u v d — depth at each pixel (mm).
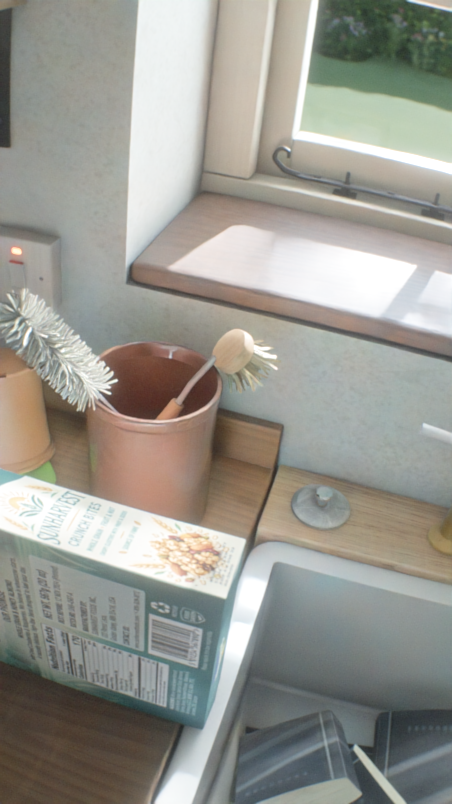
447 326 705
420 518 791
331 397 771
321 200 903
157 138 731
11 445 701
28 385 703
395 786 690
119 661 526
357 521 779
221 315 751
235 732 817
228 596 451
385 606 734
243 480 815
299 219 884
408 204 915
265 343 755
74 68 630
